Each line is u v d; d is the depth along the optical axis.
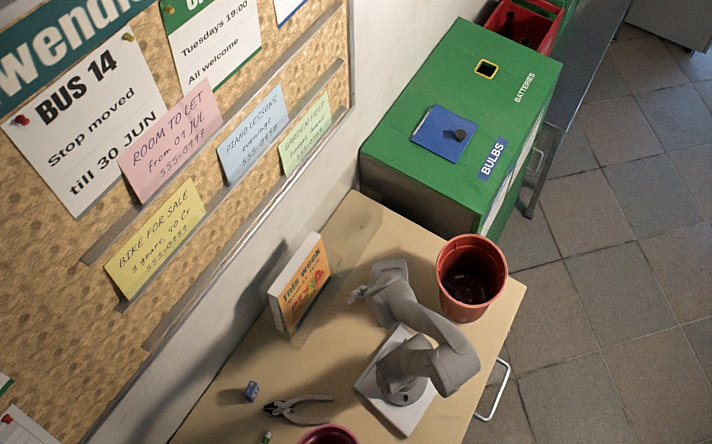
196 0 0.816
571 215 2.765
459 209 1.651
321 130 1.341
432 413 1.451
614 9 2.666
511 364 2.364
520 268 2.591
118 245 0.895
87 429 1.032
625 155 2.994
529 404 2.290
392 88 1.748
